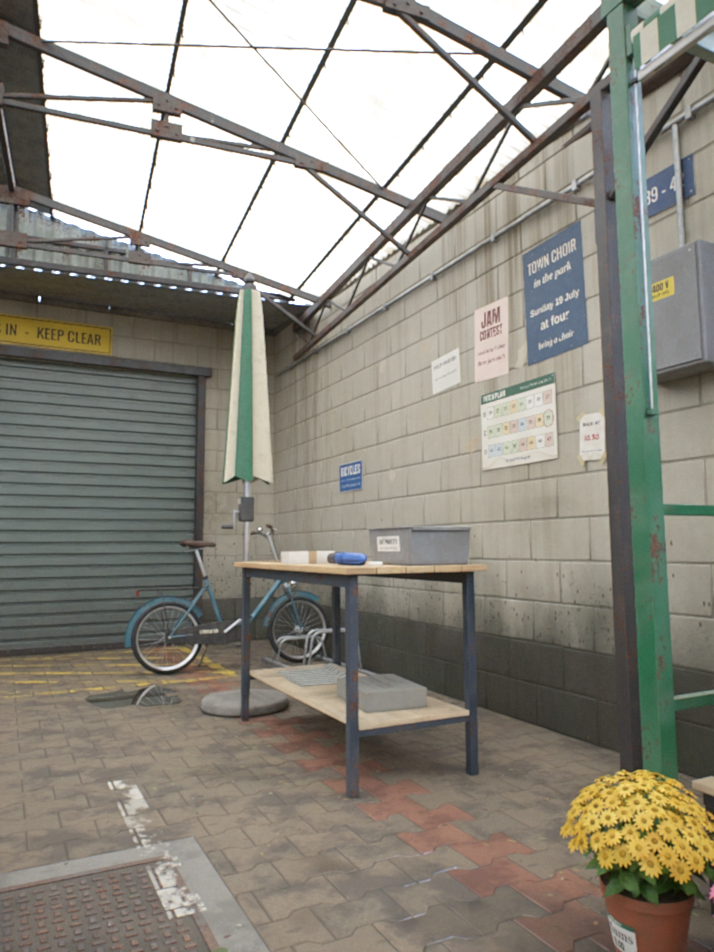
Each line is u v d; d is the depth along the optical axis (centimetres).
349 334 550.0
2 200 496.4
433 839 209.7
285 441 667.1
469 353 404.7
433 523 431.0
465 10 289.9
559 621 330.5
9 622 578.8
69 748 308.6
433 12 287.2
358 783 245.9
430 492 435.8
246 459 386.1
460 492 407.5
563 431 333.6
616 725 297.6
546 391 344.0
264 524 682.8
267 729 338.2
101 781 264.4
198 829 218.6
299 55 330.1
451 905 171.2
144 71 362.5
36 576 591.4
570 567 325.6
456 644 404.1
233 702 369.1
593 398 317.3
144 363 639.2
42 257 535.5
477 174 390.0
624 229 188.4
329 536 567.6
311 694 301.3
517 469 362.3
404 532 269.9
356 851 201.8
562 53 284.3
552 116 335.9
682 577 271.8
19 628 583.7
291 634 632.4
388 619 475.9
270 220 485.2
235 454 391.4
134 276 555.3
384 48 317.9
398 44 313.4
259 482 684.6
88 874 188.9
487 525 382.7
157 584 635.8
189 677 476.3
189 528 654.0
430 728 337.9
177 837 212.6
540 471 346.6
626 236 187.6
